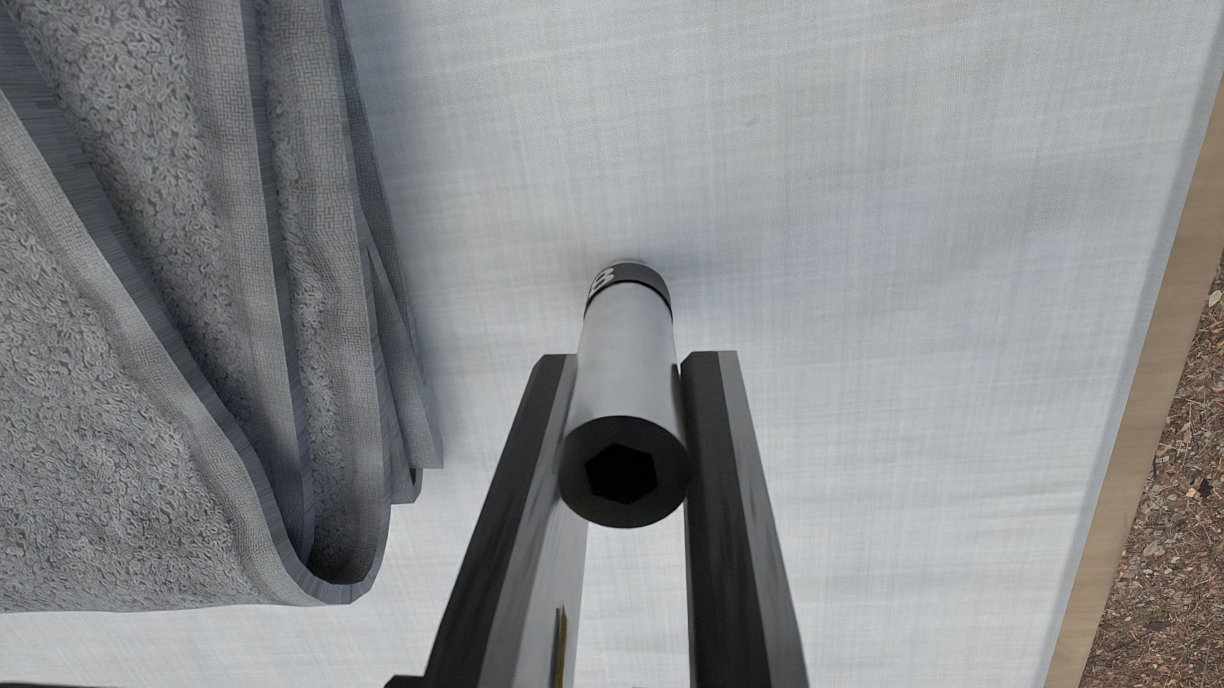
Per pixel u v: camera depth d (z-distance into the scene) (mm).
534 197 119
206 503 116
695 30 104
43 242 96
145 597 121
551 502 66
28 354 106
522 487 69
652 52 106
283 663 190
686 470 68
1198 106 103
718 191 116
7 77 87
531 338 133
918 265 119
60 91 93
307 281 109
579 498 71
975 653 165
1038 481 139
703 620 53
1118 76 102
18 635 194
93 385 108
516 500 67
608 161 115
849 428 137
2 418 113
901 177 112
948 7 100
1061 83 103
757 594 54
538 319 131
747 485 66
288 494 126
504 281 127
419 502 156
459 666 50
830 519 149
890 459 140
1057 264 117
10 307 102
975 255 117
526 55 108
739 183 115
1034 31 100
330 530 134
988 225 115
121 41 89
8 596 126
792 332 128
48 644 195
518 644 51
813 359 130
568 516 77
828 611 162
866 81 106
